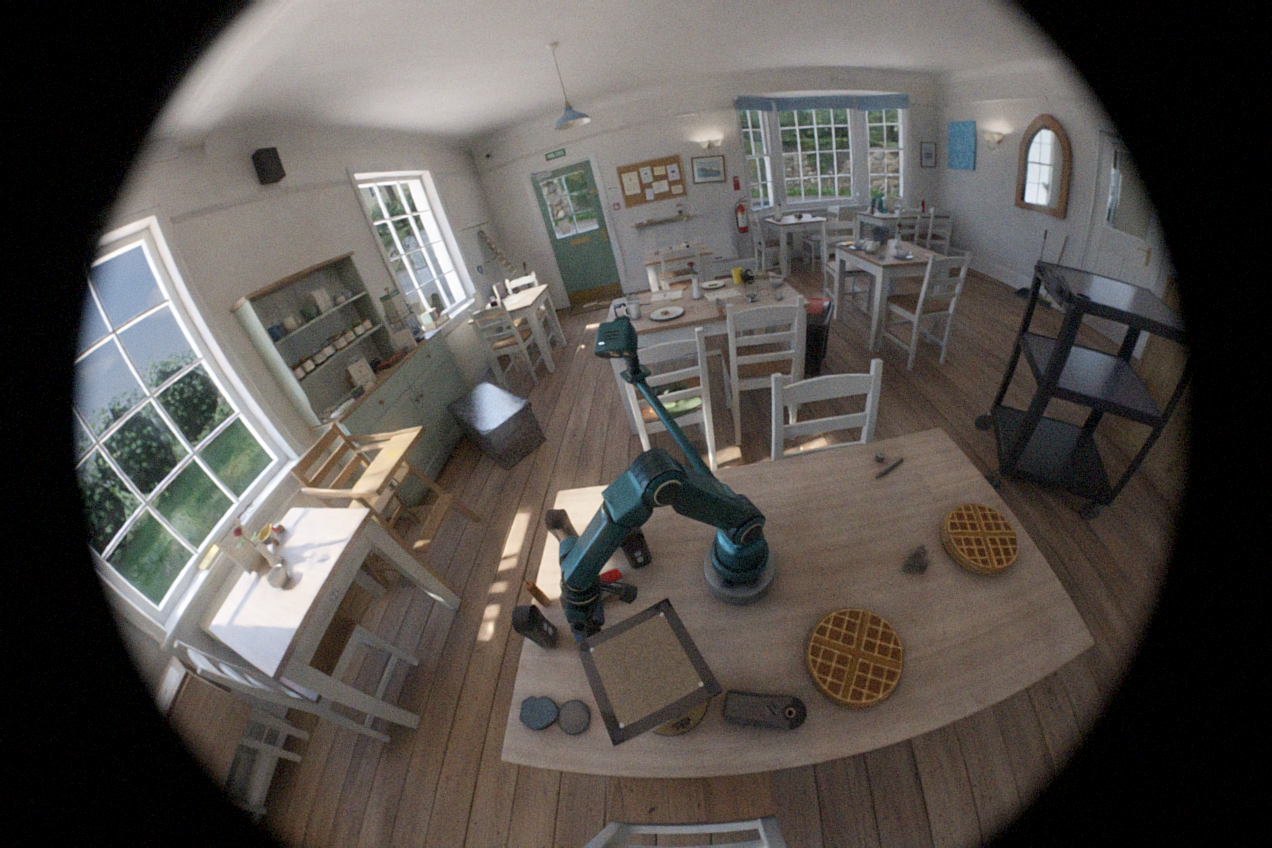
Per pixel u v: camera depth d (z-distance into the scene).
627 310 2.189
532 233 4.650
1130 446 0.928
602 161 4.041
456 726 1.025
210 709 0.540
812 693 0.450
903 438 0.837
